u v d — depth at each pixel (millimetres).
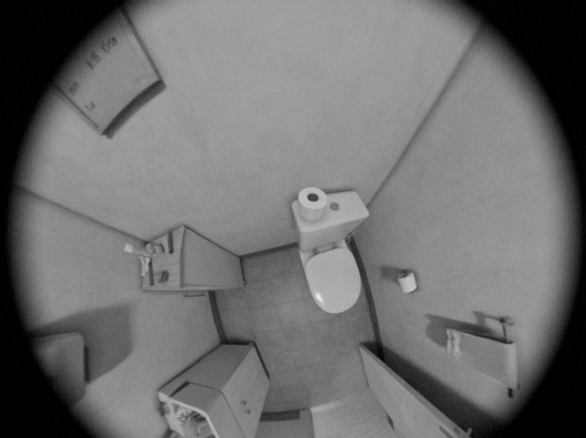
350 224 546
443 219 235
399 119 181
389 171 465
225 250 872
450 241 210
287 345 818
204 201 376
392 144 294
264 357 738
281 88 126
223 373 305
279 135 252
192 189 299
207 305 828
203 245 583
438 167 194
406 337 387
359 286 666
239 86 99
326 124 236
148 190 184
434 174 224
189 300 627
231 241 779
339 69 84
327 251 781
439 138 136
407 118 168
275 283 1112
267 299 1041
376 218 747
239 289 1074
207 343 547
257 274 1148
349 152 347
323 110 192
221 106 125
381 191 615
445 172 173
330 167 414
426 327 264
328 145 313
